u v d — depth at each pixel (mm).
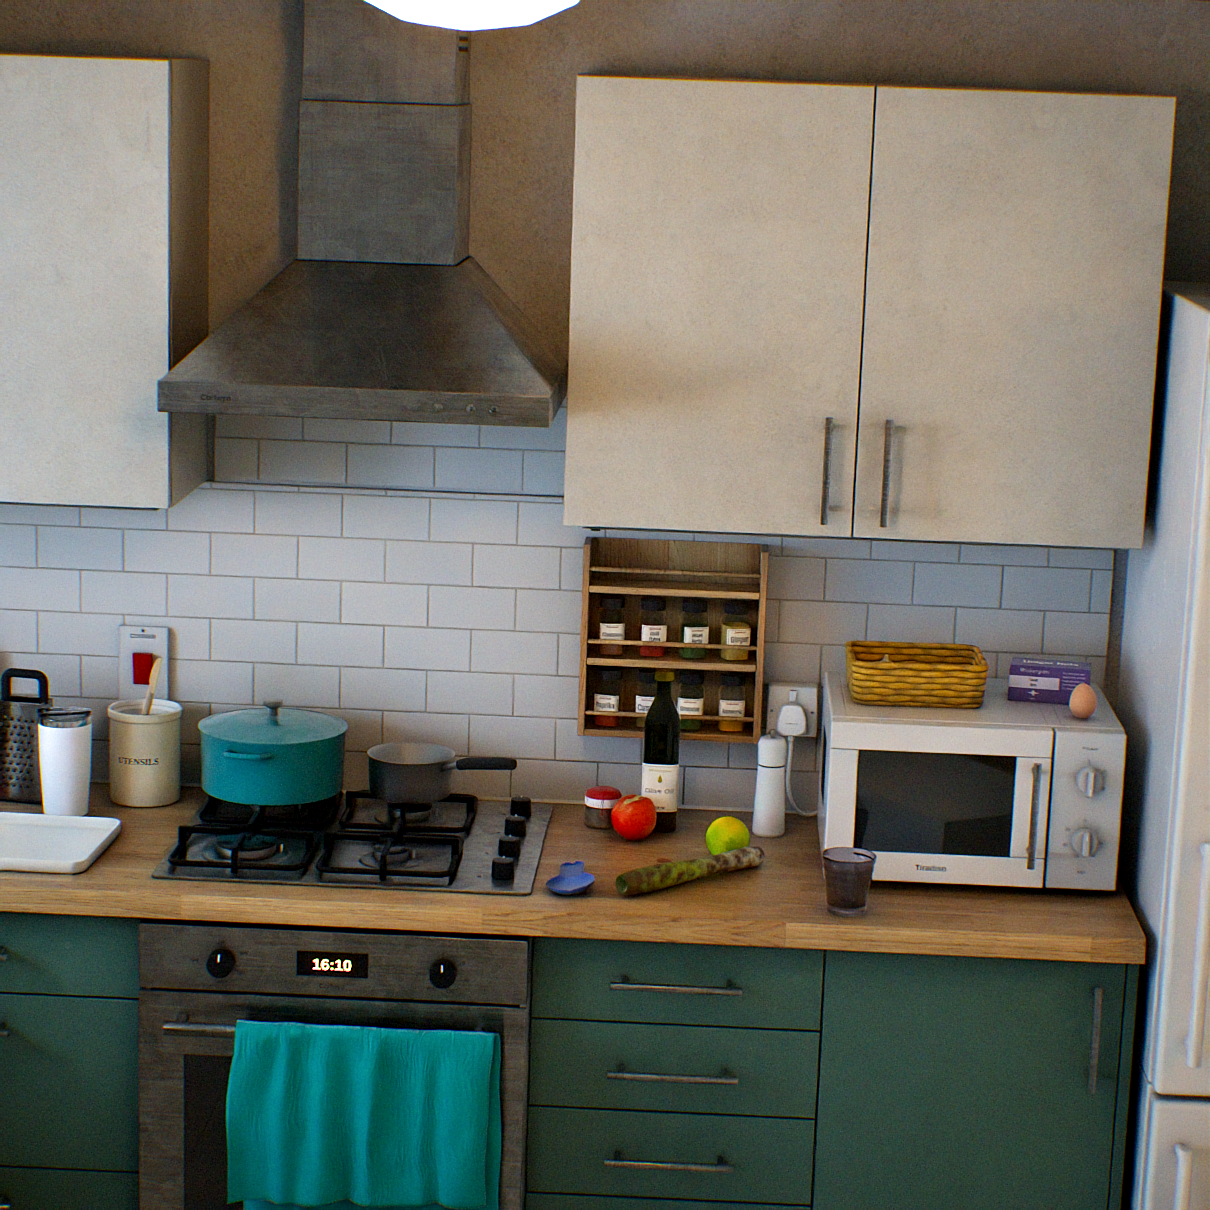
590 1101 4196
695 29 4424
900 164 4139
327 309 4202
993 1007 4139
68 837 4366
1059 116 4115
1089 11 4394
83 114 4173
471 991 4123
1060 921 4134
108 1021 4200
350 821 4511
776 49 4426
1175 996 4020
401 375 4105
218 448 4588
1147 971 4162
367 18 4205
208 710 4683
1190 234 4461
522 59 4445
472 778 4690
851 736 4213
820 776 4533
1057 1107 4168
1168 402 4193
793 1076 4175
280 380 4096
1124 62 4408
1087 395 4201
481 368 4116
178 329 4304
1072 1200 4198
